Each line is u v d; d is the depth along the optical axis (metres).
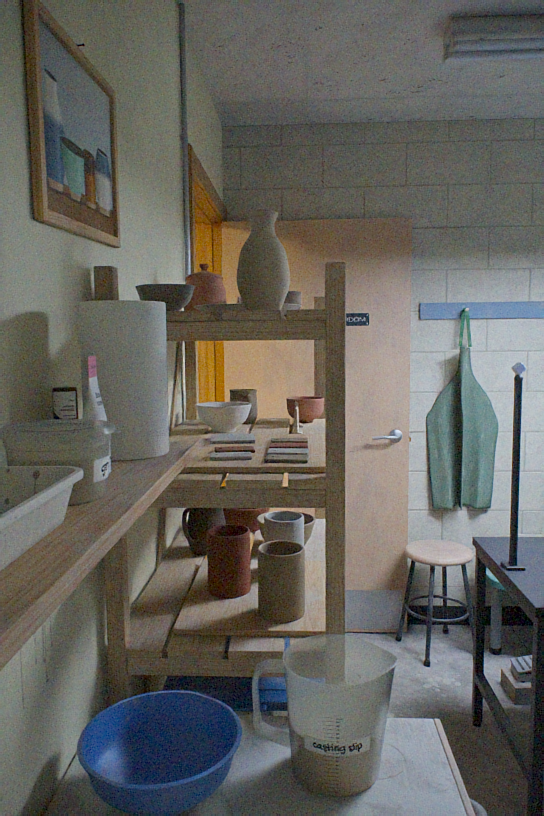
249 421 1.926
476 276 3.163
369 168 3.134
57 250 1.001
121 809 0.874
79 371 1.098
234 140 3.151
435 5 2.028
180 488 1.169
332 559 1.169
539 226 3.127
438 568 3.324
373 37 2.239
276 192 3.167
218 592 1.411
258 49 2.322
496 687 2.740
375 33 2.209
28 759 0.885
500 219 3.129
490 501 3.248
